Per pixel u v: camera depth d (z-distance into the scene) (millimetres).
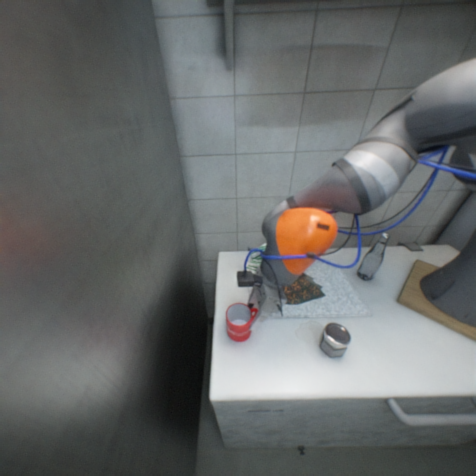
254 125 752
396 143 382
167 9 575
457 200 944
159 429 503
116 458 324
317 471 933
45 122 219
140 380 413
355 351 574
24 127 196
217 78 669
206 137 775
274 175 866
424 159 376
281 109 722
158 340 516
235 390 507
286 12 581
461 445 985
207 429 1067
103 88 323
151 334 474
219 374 538
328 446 960
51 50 229
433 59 644
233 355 577
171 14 581
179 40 614
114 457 319
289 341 605
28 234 196
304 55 636
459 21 594
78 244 260
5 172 178
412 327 627
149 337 463
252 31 603
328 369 539
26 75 200
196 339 1011
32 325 197
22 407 186
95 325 286
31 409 194
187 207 908
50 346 216
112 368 322
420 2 571
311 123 750
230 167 844
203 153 810
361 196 390
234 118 739
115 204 345
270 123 748
